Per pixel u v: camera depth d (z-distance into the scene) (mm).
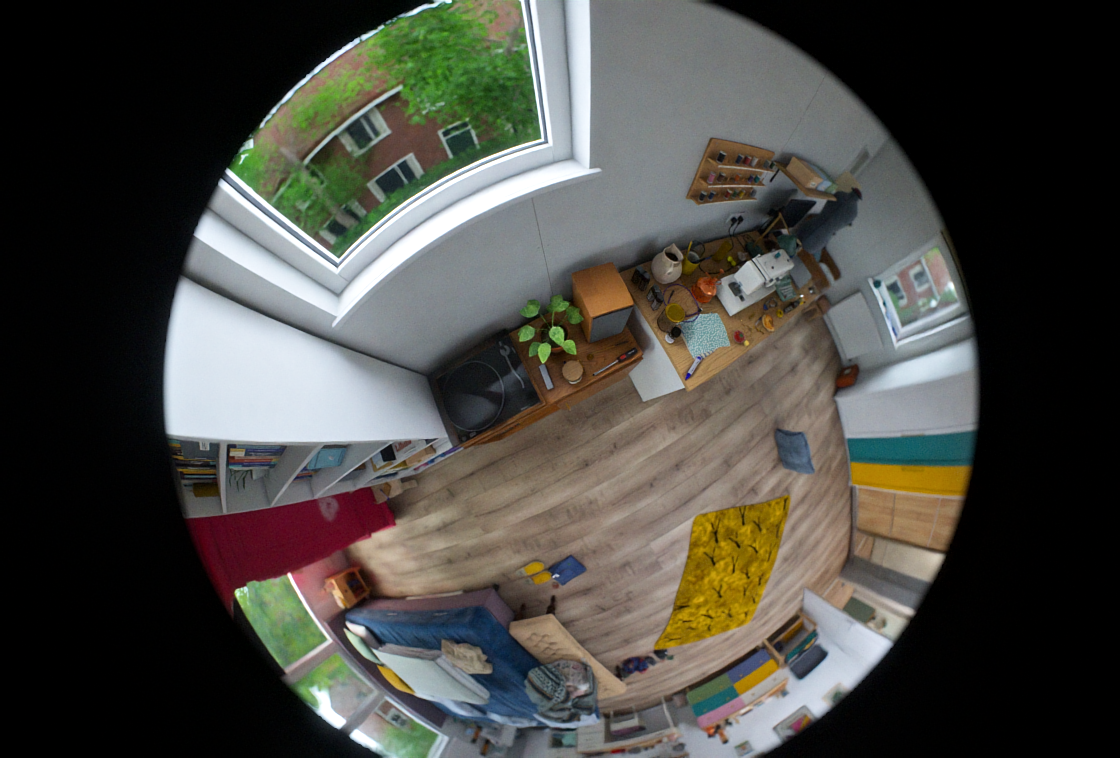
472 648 815
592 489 1562
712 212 777
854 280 1003
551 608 1255
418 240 414
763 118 207
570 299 1090
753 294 850
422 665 630
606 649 1304
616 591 1424
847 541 1196
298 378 290
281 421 214
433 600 1263
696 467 1548
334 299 395
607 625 1363
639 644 1297
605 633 1345
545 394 1000
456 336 878
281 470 315
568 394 997
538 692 608
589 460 1592
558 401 1019
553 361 1018
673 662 1201
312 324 347
